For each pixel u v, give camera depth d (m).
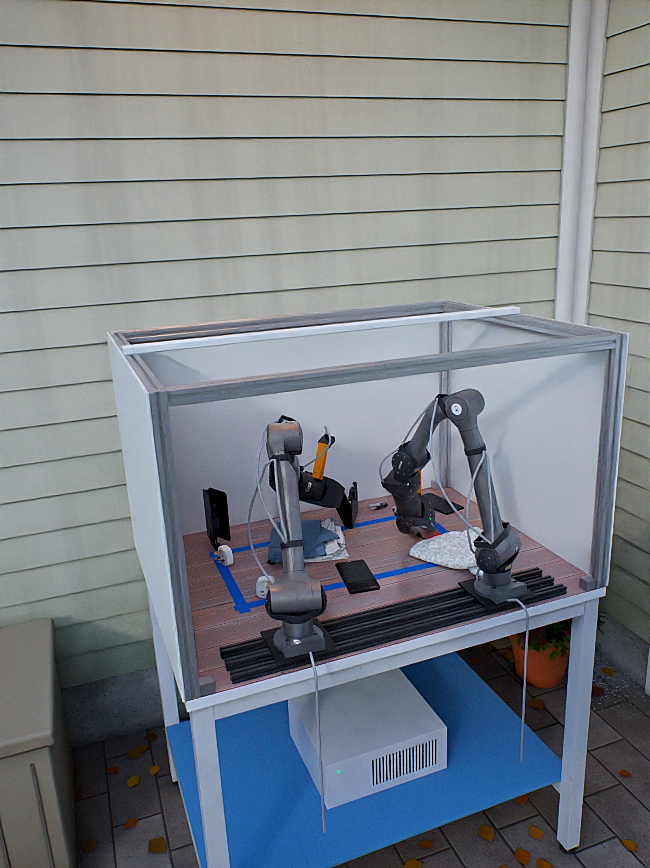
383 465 2.315
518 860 1.966
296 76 2.135
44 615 2.298
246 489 2.159
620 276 2.456
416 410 2.307
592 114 2.457
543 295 2.646
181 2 1.974
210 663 1.508
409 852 2.012
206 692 1.405
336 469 2.255
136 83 1.988
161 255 2.131
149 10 1.956
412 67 2.253
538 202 2.535
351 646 1.520
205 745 1.447
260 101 2.120
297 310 2.328
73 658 2.374
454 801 1.885
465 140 2.382
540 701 2.590
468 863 1.971
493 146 2.422
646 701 2.575
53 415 2.143
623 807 2.131
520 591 1.662
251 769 2.024
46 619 2.239
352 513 2.099
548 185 2.535
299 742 2.056
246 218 2.196
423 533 2.068
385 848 2.028
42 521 2.215
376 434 2.275
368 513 2.220
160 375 1.973
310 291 2.330
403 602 1.673
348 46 2.164
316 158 2.220
